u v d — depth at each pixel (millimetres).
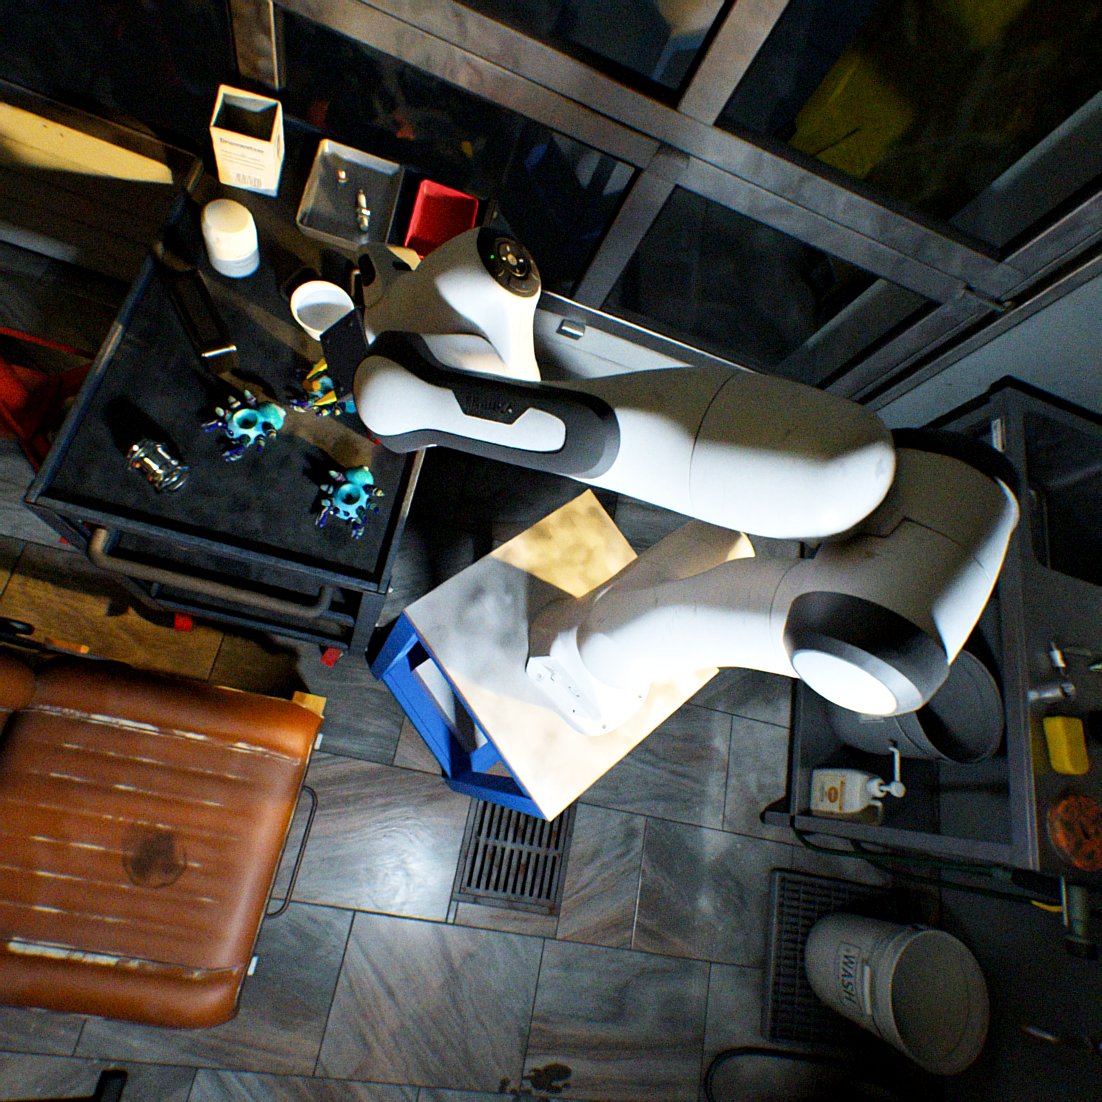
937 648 406
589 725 1042
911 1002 1826
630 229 1363
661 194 1273
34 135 1426
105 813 1146
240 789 1193
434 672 1601
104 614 1640
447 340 566
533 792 996
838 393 1728
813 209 1242
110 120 1357
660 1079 1738
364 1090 1537
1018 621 1387
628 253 1423
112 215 1613
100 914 1101
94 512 910
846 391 1715
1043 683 1333
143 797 1162
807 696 1999
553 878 1794
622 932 1811
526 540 1106
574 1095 1666
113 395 977
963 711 1866
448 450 2046
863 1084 1861
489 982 1678
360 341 700
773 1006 1877
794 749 1962
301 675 1740
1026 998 1653
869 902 2058
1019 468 1506
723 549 755
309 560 998
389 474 1074
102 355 970
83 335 1807
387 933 1638
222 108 1070
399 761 1756
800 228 1286
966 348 1425
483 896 1730
